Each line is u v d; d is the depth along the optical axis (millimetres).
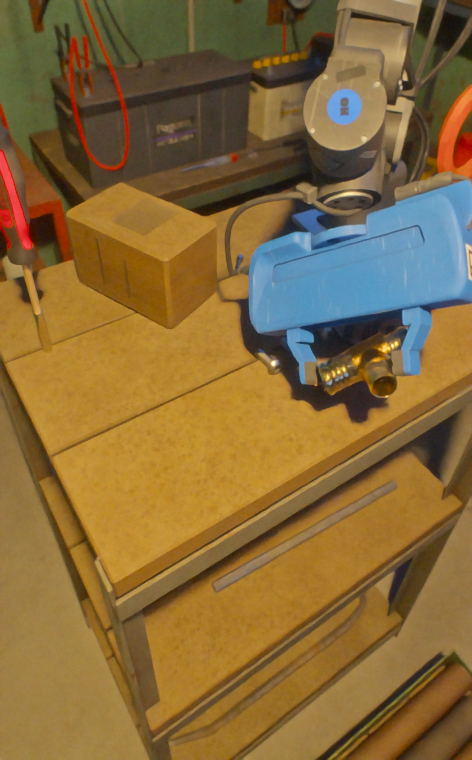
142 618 534
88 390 557
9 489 1493
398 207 414
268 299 499
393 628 1190
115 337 612
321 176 450
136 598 448
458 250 382
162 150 1527
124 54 1762
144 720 625
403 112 645
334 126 387
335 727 1127
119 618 451
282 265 492
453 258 384
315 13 2060
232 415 537
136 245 576
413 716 947
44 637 1234
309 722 1132
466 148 2400
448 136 513
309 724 1130
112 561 432
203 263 618
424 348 610
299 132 1778
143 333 618
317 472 515
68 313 640
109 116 1391
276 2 1940
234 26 1913
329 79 390
